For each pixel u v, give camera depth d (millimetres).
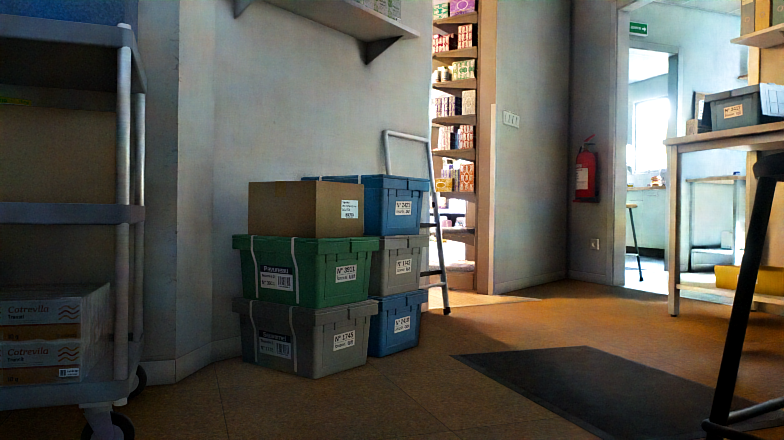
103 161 1250
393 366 1972
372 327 2098
